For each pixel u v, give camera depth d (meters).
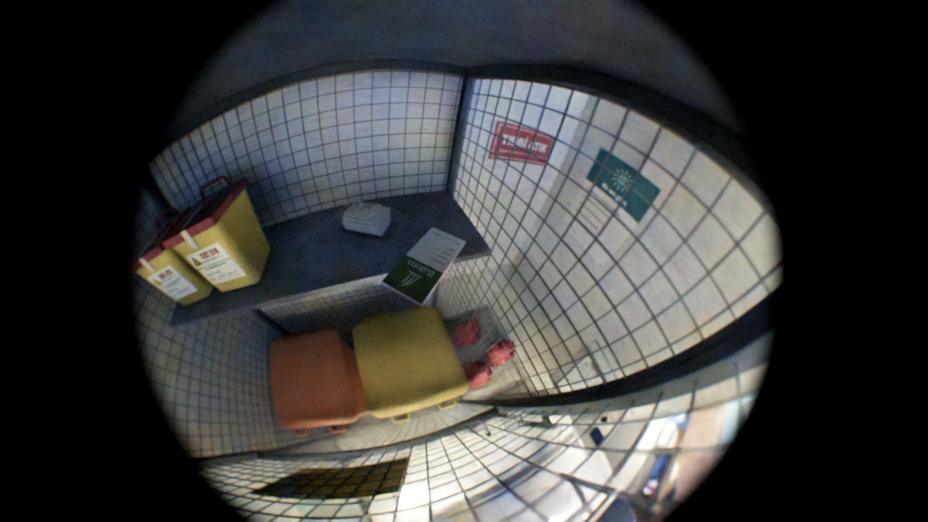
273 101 0.208
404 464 0.276
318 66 0.187
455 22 0.089
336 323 1.075
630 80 0.078
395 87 0.333
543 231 1.110
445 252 0.447
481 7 0.055
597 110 0.505
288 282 0.328
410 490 0.760
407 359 0.787
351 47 0.138
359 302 1.083
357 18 0.059
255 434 0.268
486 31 0.103
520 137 0.636
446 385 0.735
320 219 0.477
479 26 0.093
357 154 0.480
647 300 0.539
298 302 0.839
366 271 0.390
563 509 0.554
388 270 0.402
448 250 0.453
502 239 1.175
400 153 0.543
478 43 0.147
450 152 0.609
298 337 0.719
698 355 0.074
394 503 0.636
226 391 0.267
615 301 0.711
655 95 0.064
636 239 0.168
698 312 0.292
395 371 0.740
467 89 0.389
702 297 0.279
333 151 0.432
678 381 0.080
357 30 0.086
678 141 0.243
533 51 0.130
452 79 0.388
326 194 0.528
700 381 0.054
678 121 0.058
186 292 0.148
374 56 0.215
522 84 0.443
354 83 0.299
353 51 0.159
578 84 0.144
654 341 0.491
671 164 0.312
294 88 0.218
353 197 0.590
